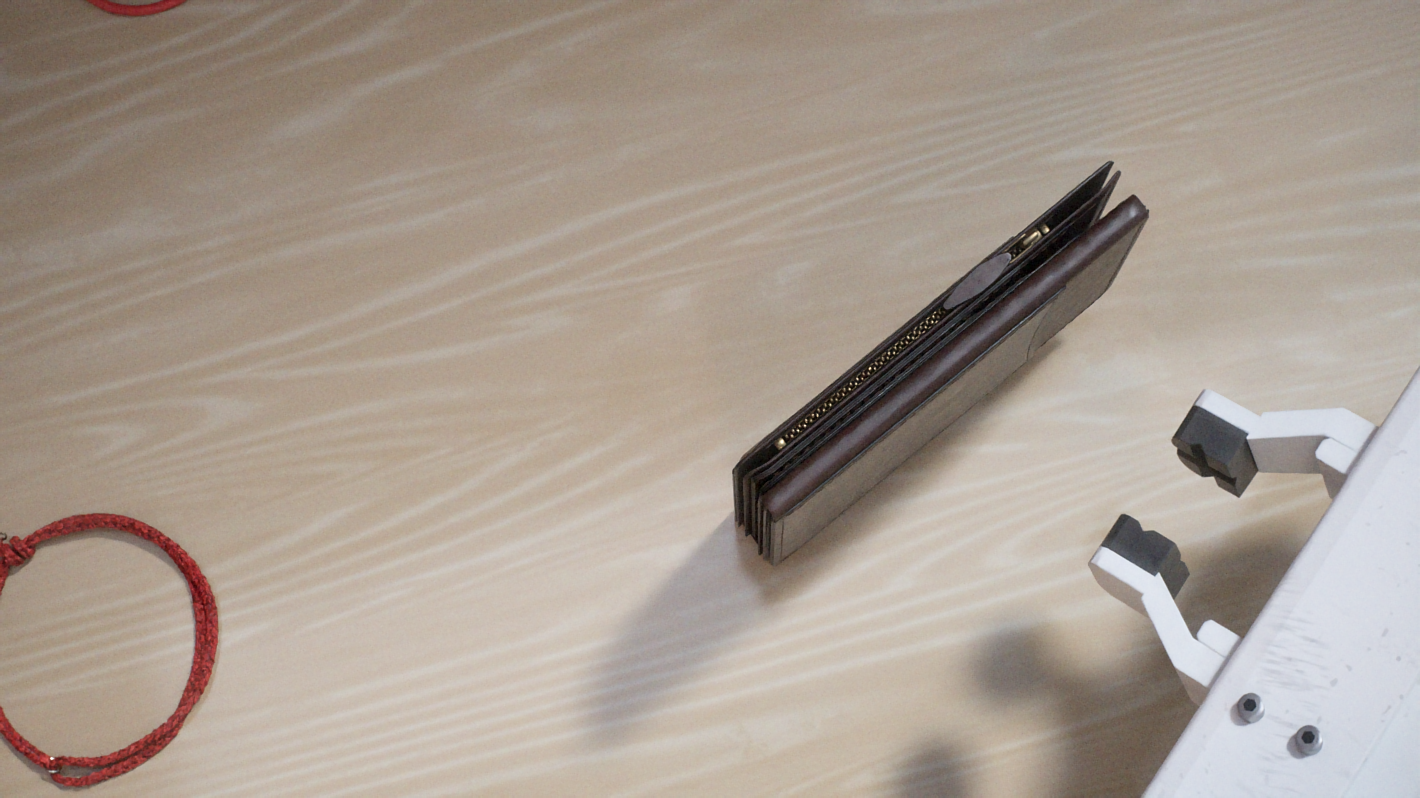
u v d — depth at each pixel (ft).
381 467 2.353
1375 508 1.913
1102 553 2.013
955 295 2.038
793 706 2.305
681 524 2.337
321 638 2.325
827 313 2.370
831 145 2.399
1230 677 1.899
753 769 2.295
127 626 2.331
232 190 2.404
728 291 2.376
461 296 2.381
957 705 2.302
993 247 2.378
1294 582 1.913
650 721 2.305
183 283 2.389
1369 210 2.377
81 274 2.392
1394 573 1.886
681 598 2.325
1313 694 1.868
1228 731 1.879
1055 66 2.409
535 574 2.332
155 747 2.304
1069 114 2.400
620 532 2.337
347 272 2.387
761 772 2.295
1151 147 2.393
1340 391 2.347
